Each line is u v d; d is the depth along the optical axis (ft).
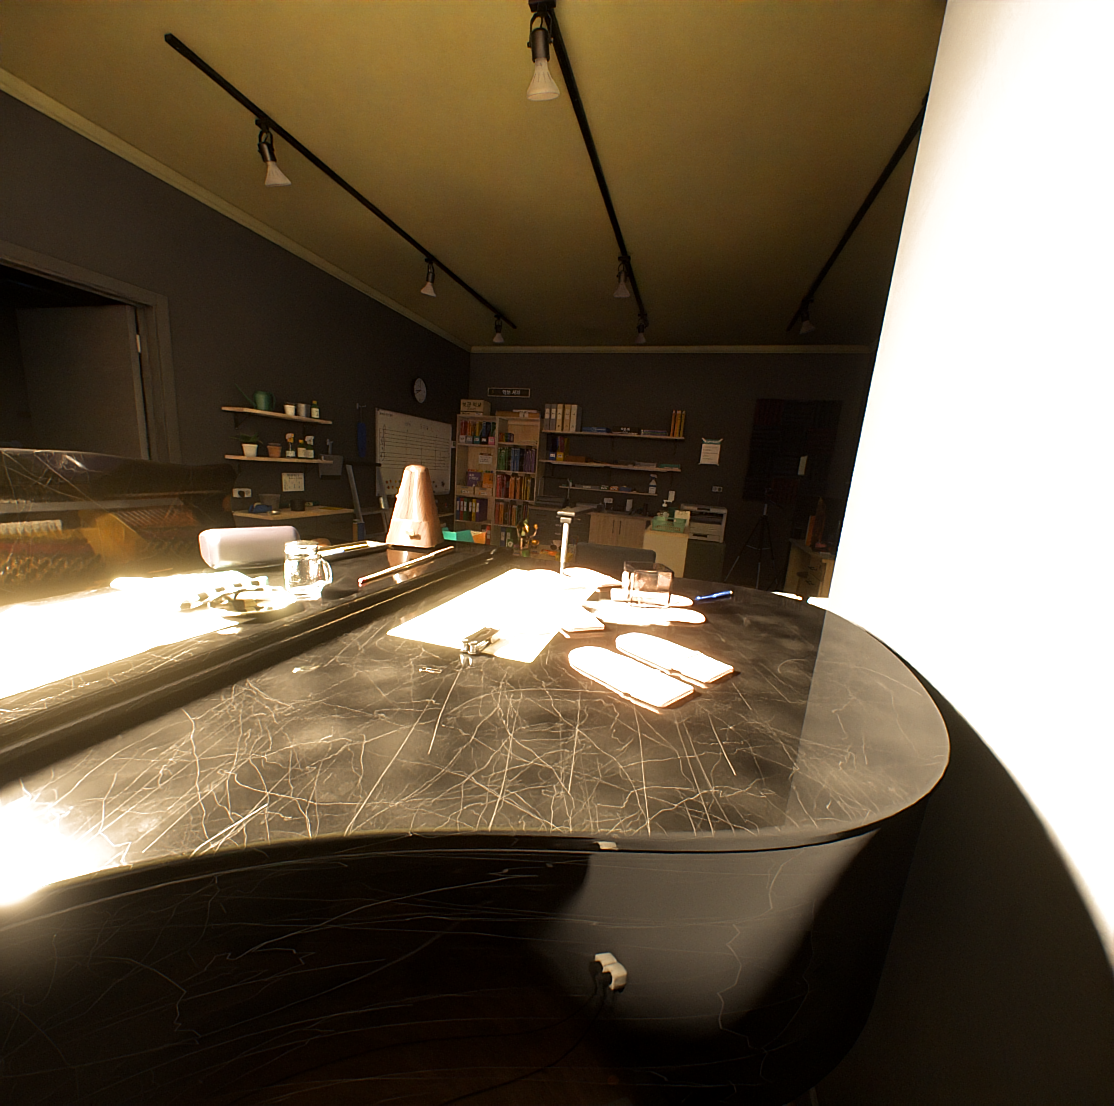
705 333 16.111
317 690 1.649
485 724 1.514
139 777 1.163
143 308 8.831
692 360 17.958
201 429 9.934
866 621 3.120
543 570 3.721
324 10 5.335
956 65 2.871
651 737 1.510
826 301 12.576
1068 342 1.672
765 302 12.960
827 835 1.173
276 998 1.110
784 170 7.466
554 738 1.464
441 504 19.872
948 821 1.989
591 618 2.580
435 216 9.680
